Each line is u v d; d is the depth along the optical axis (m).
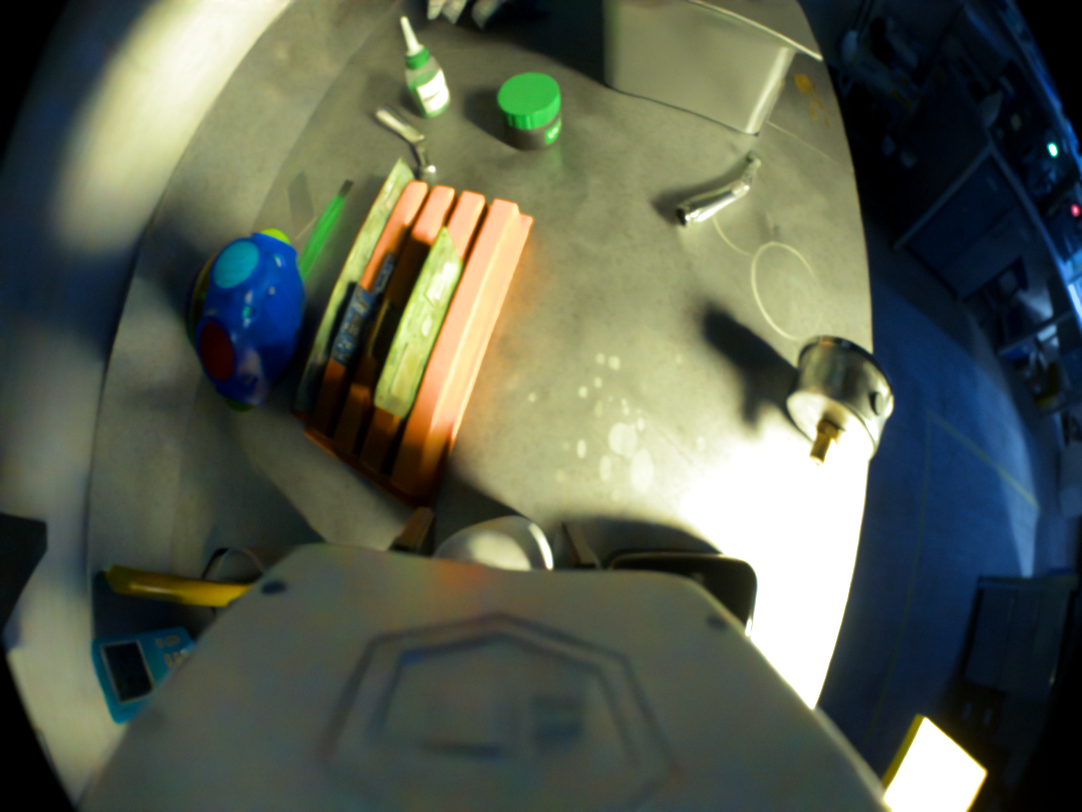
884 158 0.831
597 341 0.211
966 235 0.672
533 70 0.264
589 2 0.285
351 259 0.192
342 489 0.210
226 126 0.198
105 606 0.119
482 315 0.202
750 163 0.218
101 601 0.115
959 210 0.634
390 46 0.302
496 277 0.206
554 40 0.272
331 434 0.193
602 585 0.069
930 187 0.770
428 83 0.230
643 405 0.202
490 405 0.210
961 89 0.375
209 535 0.214
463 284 0.193
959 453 0.846
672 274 0.215
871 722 0.712
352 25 0.288
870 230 1.089
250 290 0.154
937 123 0.630
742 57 0.172
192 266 0.212
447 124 0.259
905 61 0.543
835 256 0.206
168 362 0.205
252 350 0.163
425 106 0.248
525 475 0.201
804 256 0.209
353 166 0.263
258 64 0.200
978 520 0.753
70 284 0.090
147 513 0.188
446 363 0.186
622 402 0.203
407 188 0.212
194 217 0.199
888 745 0.653
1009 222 0.403
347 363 0.186
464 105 0.262
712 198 0.207
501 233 0.197
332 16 0.254
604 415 0.203
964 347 0.920
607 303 0.215
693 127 0.237
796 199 0.218
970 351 0.909
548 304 0.218
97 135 0.075
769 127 0.233
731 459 0.191
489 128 0.253
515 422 0.207
